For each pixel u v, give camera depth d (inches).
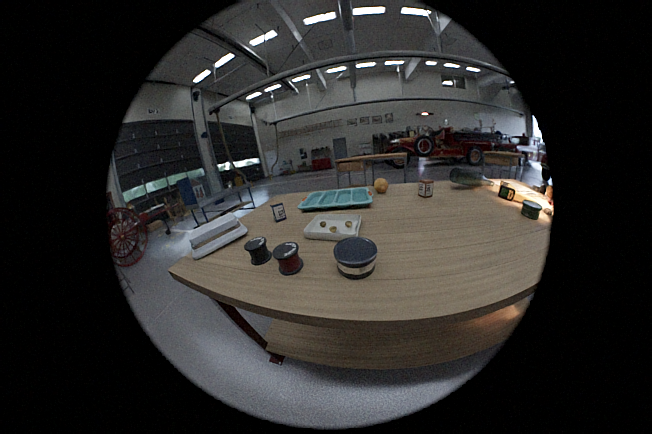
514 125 245.78
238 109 334.60
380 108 341.12
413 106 321.12
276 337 25.26
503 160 55.53
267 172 472.95
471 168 199.81
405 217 17.77
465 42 121.22
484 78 208.89
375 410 13.14
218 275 11.89
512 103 219.12
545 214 9.19
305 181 265.29
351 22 103.91
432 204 20.00
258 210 29.59
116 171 85.07
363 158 76.32
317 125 388.03
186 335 27.49
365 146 386.97
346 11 84.97
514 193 14.56
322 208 24.26
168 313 33.32
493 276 6.92
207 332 30.61
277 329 27.10
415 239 13.30
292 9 98.64
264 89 319.44
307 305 8.66
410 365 16.50
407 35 153.08
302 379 21.43
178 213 186.21
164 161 166.12
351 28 114.36
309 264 12.47
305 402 16.25
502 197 16.78
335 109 362.85
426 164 280.21
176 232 114.76
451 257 10.02
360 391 17.87
